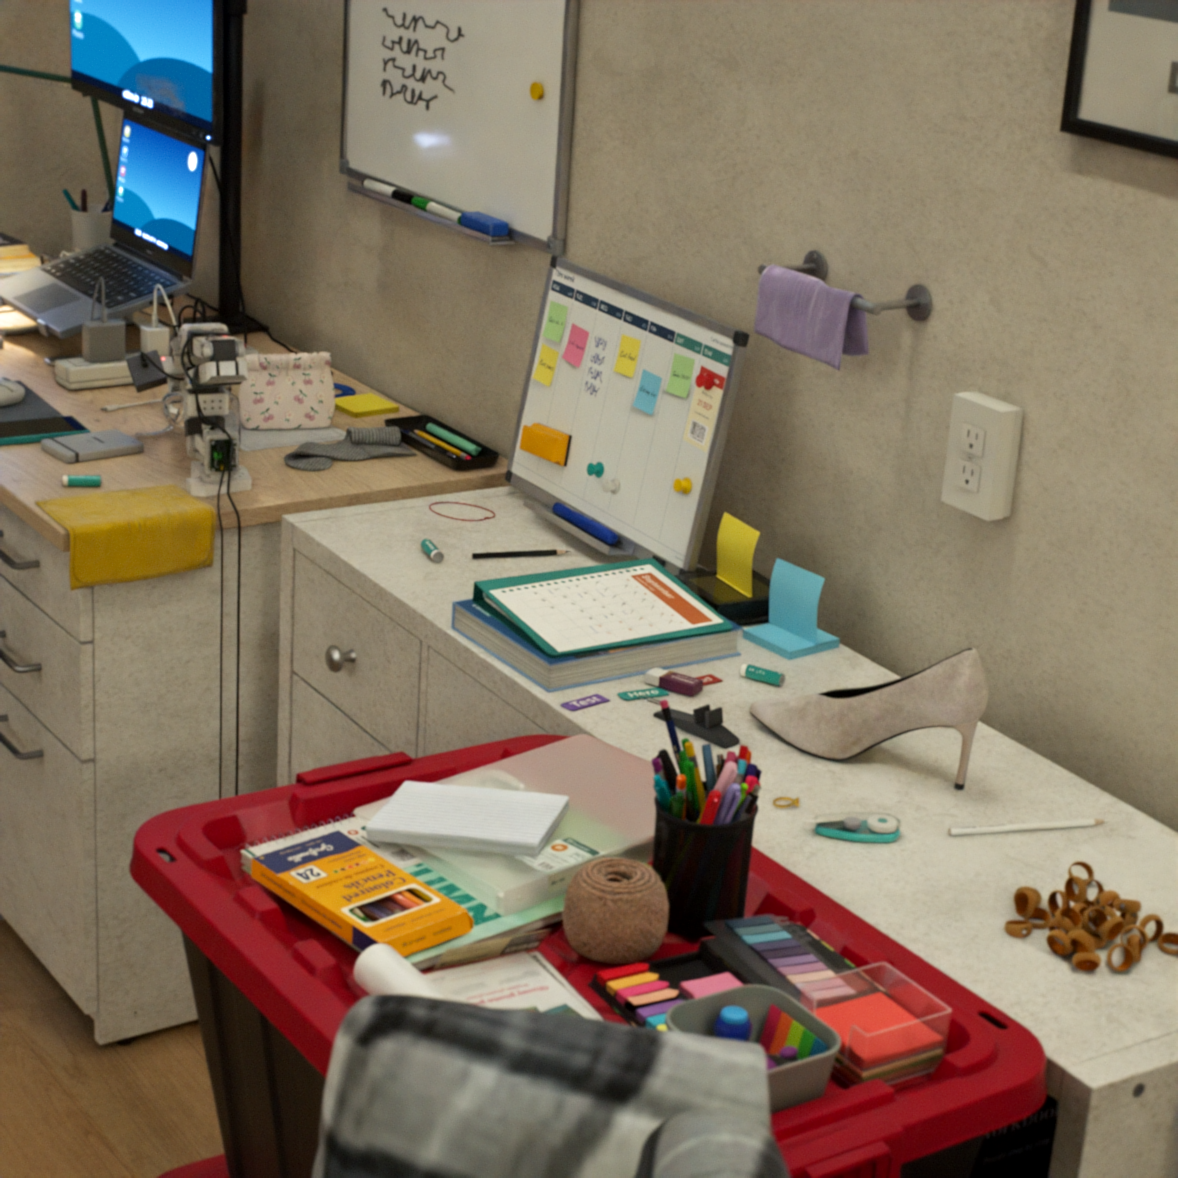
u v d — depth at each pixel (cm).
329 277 361.0
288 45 361.3
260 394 322.0
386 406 336.4
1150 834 218.2
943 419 248.9
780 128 264.6
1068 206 229.3
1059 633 238.9
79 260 369.3
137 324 373.0
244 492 298.3
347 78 344.4
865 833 214.5
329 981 180.7
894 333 253.5
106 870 299.8
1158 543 225.8
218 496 292.5
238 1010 195.0
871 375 257.7
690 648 250.9
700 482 268.5
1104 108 222.5
